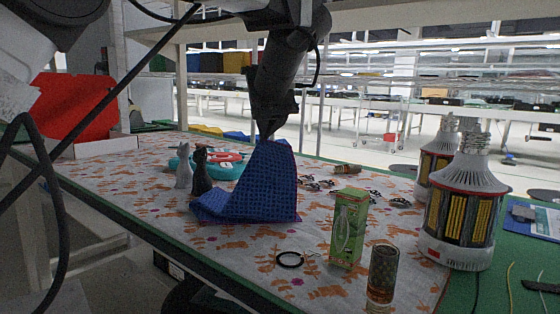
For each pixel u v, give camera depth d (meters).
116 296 1.471
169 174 0.860
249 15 0.393
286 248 0.497
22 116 0.198
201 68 1.807
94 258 1.771
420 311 0.368
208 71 1.777
